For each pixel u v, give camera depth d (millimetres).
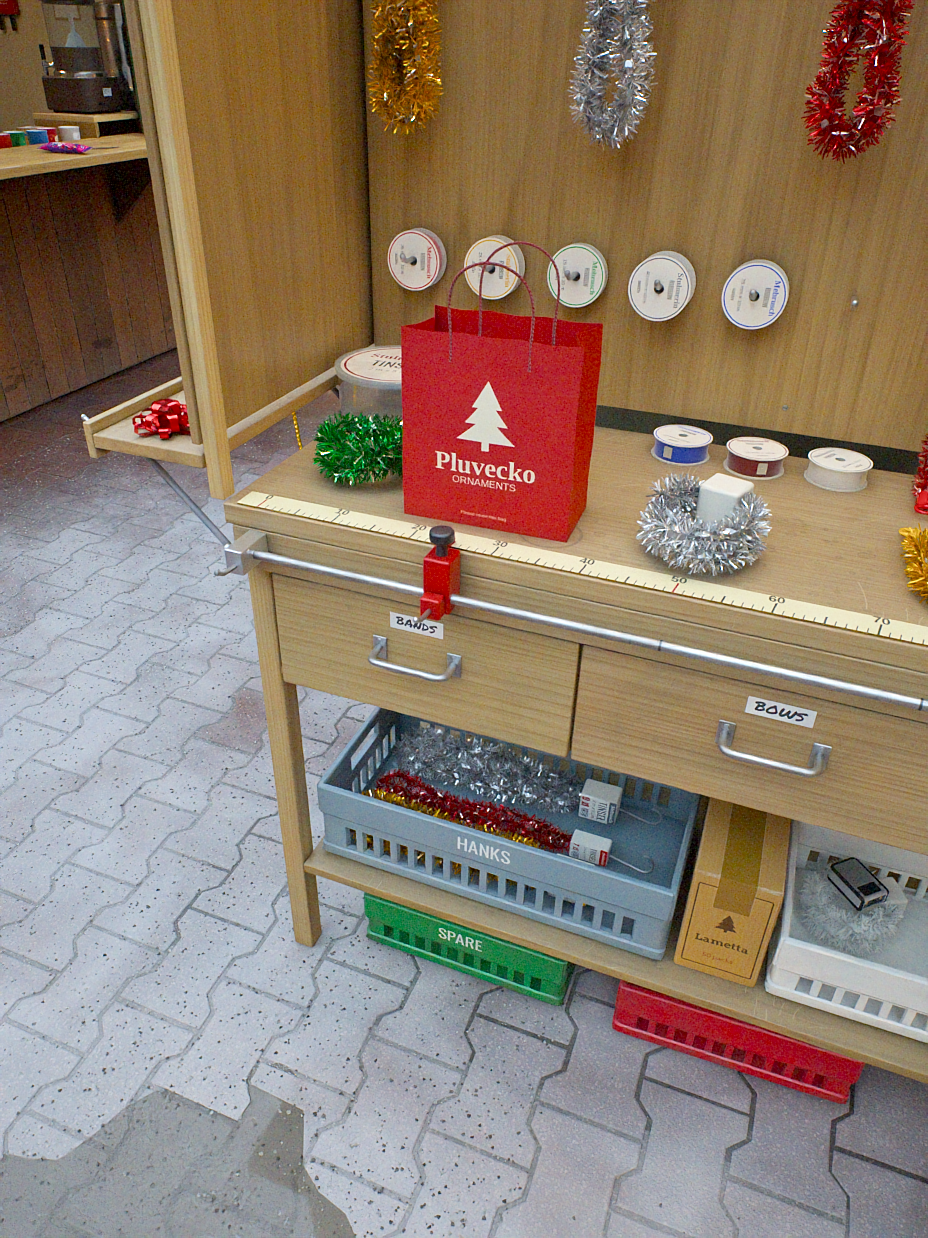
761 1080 1389
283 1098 1351
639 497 1130
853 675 901
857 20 911
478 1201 1237
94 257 3875
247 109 1011
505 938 1354
